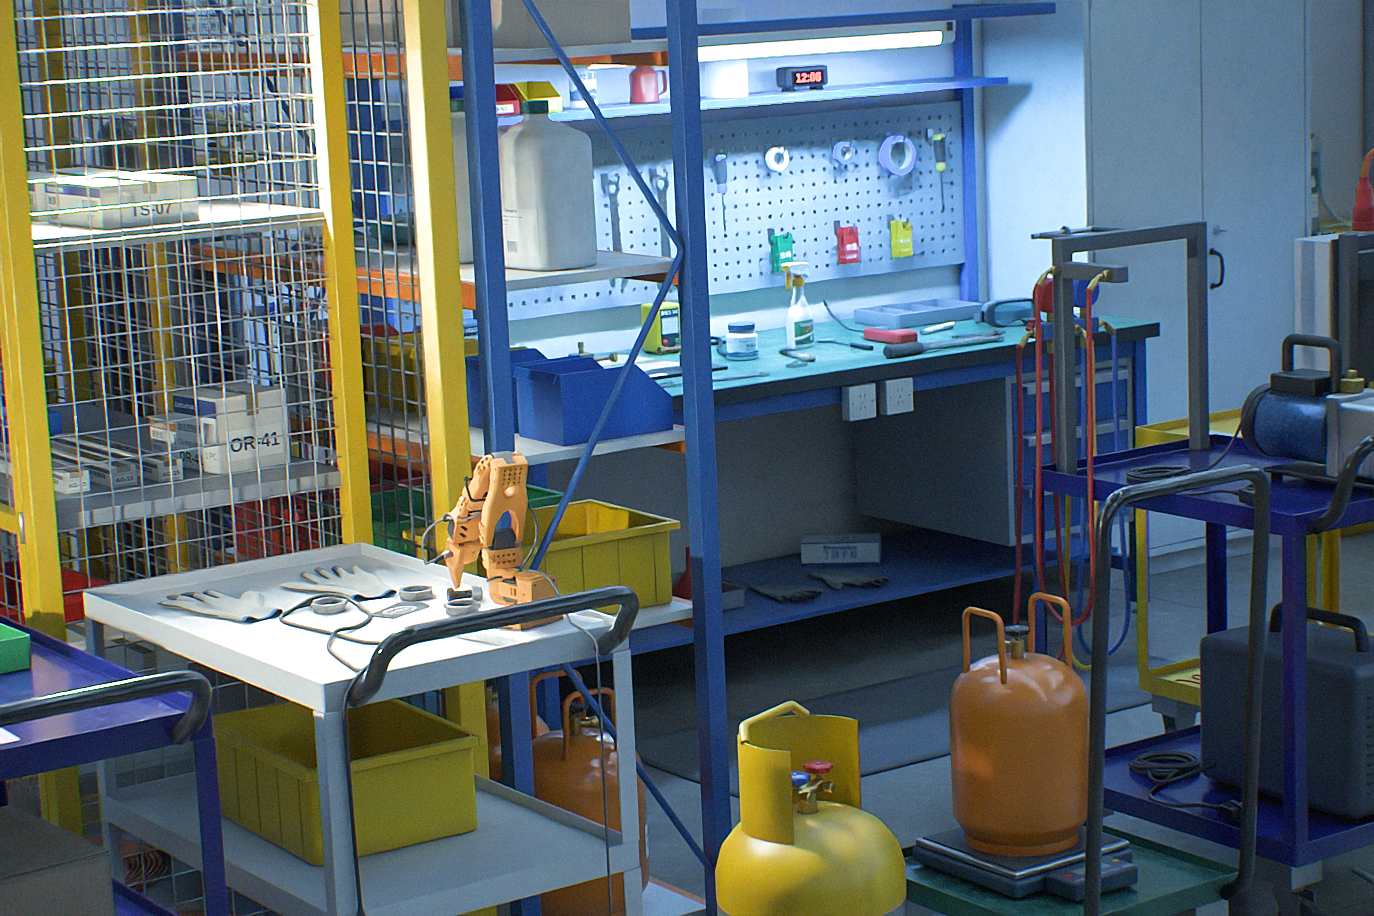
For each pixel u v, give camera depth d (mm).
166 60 5373
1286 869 5073
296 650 4083
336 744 3831
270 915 5226
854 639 7570
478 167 4629
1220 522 5068
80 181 4635
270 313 6597
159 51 5392
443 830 4255
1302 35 8245
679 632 7033
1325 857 5074
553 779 5001
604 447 4883
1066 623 4965
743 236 7636
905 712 6811
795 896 4386
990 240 8176
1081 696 4931
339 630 4155
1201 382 5654
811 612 7194
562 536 5248
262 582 4547
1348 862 5600
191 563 5567
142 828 4381
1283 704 5003
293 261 5222
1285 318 8345
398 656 4022
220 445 4639
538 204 4818
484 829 4297
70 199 4614
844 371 6976
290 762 4161
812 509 7936
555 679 6616
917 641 7519
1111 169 7867
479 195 4638
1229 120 8112
